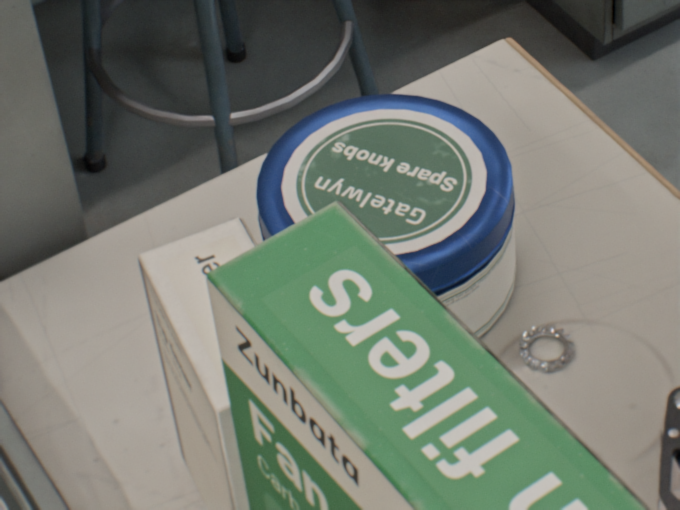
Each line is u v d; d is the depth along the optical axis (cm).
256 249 41.1
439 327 39.2
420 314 39.5
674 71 257.0
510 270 61.4
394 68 260.4
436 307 39.6
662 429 58.2
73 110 257.6
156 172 248.1
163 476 57.9
